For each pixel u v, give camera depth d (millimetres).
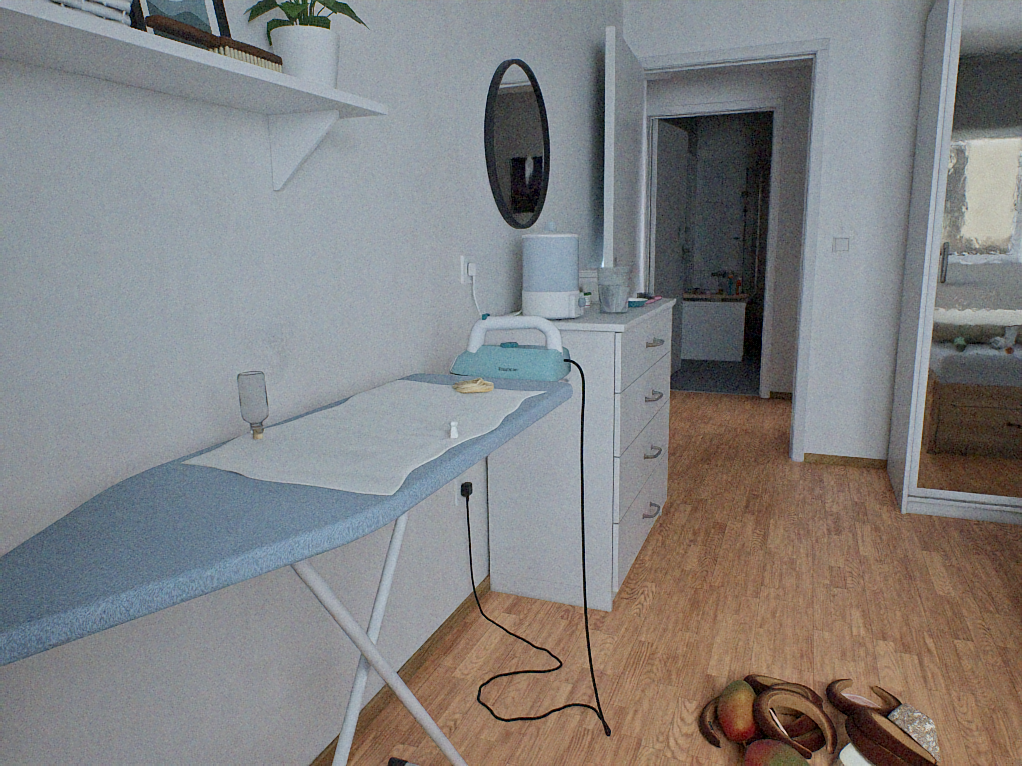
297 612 1521
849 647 2096
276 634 1462
